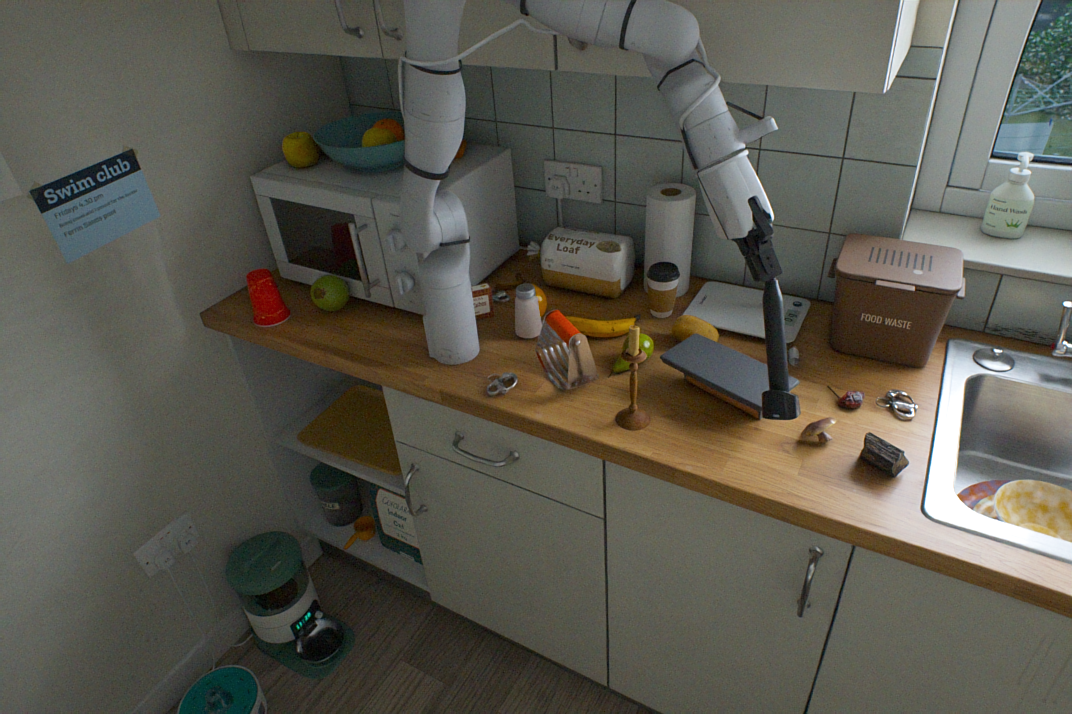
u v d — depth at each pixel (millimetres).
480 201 1529
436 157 1085
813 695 1242
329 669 1817
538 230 1740
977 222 1395
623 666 1505
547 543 1412
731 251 1509
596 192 1589
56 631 1461
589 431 1172
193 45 1433
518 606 1598
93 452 1442
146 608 1641
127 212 1392
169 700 1744
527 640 1658
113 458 1486
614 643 1476
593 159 1560
